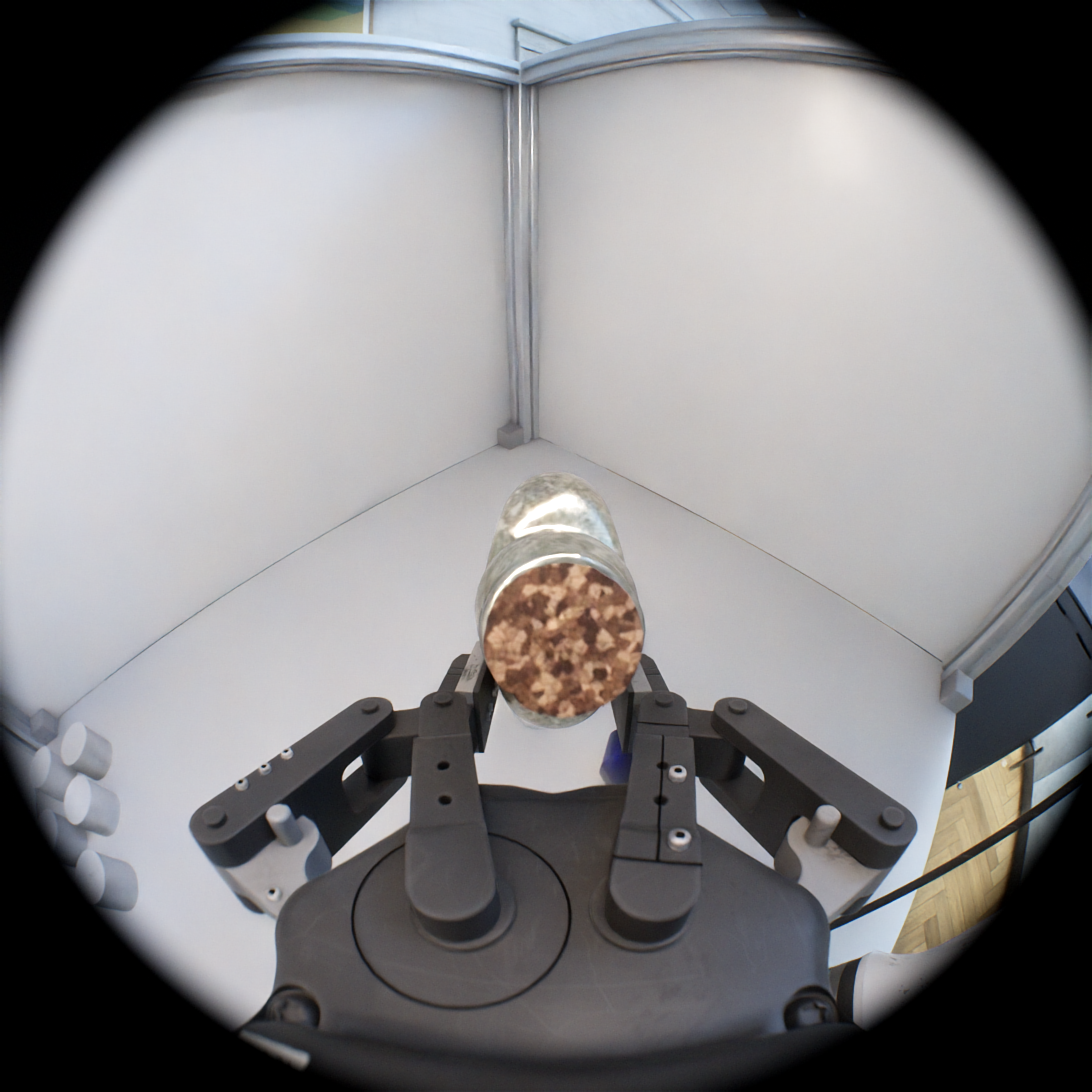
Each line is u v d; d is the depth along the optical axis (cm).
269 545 49.5
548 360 65.8
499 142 40.4
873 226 23.0
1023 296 14.4
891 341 28.4
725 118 25.1
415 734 8.6
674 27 17.3
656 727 8.3
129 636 34.9
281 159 24.3
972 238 15.8
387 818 28.3
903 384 29.6
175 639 39.6
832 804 5.1
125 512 30.4
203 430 35.3
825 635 42.6
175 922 14.7
